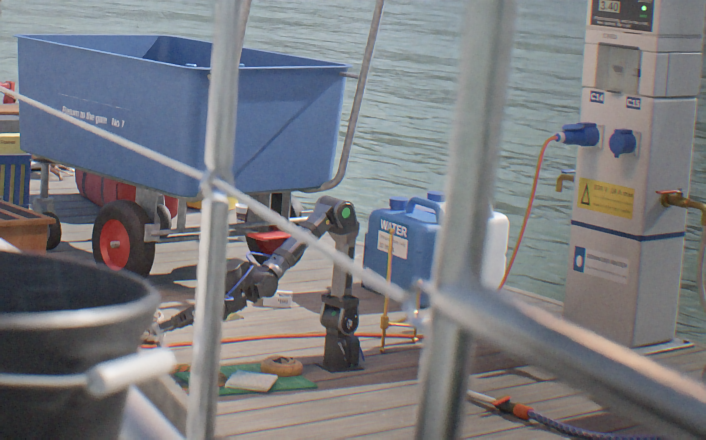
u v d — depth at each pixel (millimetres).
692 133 4448
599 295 4470
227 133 1380
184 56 5598
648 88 4349
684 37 4398
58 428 875
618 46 4429
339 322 4057
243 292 3882
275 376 3924
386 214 4931
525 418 3727
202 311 1388
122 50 5576
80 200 6224
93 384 866
